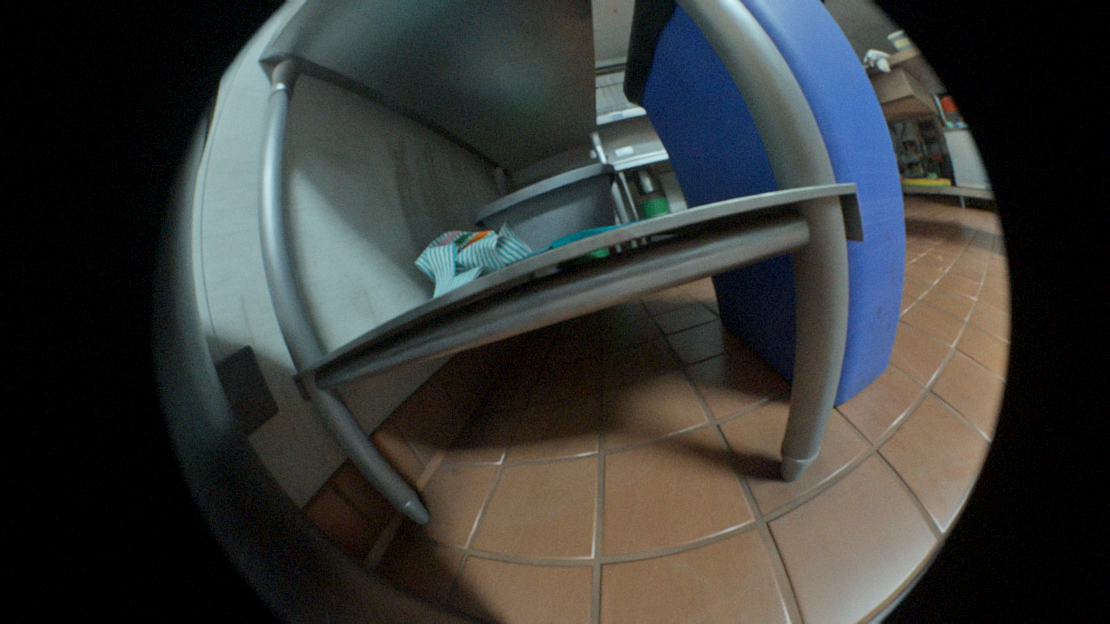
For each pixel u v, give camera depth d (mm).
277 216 124
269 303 150
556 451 346
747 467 203
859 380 172
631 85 368
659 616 89
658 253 108
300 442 149
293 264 194
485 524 230
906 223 548
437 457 376
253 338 118
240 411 70
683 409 342
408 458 315
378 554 155
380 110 366
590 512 226
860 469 107
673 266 107
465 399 535
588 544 185
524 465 333
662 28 175
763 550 108
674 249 107
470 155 917
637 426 345
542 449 358
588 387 499
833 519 88
